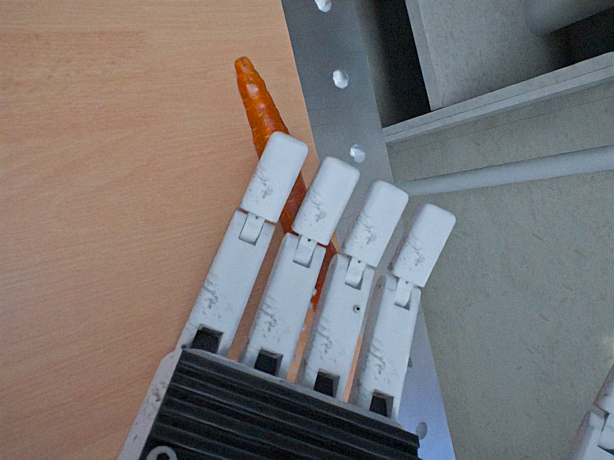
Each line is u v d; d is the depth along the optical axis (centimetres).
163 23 24.0
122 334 22.2
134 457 10.0
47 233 20.7
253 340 14.3
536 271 82.9
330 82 29.8
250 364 13.9
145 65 23.4
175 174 24.0
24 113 20.4
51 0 21.2
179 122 24.2
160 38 23.9
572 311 79.4
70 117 21.4
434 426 33.4
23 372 20.0
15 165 20.2
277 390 12.3
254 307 26.0
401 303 16.9
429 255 16.6
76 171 21.5
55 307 20.7
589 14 55.3
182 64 24.4
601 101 66.5
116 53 22.7
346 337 15.3
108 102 22.4
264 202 15.5
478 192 88.1
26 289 20.2
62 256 21.0
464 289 98.0
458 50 52.3
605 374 77.8
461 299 99.6
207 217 24.8
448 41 51.5
